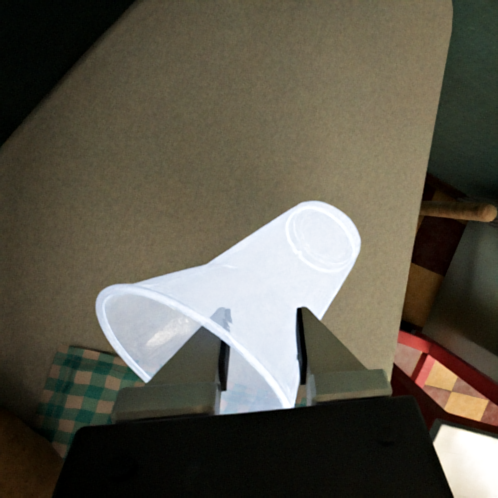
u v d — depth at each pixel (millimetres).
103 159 229
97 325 242
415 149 324
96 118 223
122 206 238
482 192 1165
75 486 80
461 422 483
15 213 212
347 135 296
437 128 821
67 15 371
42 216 219
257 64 259
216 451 95
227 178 264
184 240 258
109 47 219
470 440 459
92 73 218
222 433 100
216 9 241
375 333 337
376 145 308
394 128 313
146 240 247
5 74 316
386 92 304
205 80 246
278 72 266
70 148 219
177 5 231
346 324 324
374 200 316
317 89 280
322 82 281
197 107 247
